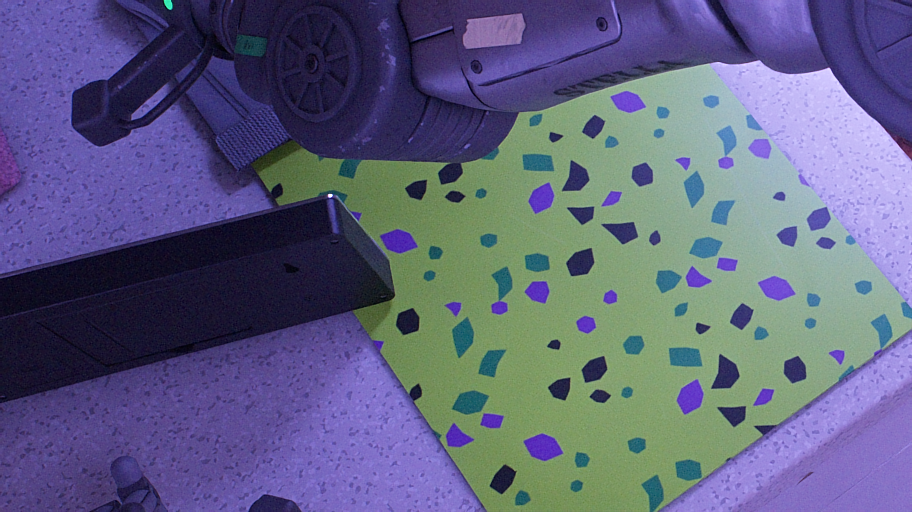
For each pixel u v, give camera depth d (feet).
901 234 2.912
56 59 3.062
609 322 2.817
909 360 2.800
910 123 1.283
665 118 3.006
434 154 1.644
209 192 2.941
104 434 2.736
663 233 2.897
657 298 2.838
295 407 2.757
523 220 2.907
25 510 2.678
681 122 3.002
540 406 2.746
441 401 2.749
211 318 2.697
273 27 1.597
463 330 2.809
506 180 2.943
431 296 2.838
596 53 1.434
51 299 2.514
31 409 2.755
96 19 3.103
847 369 2.779
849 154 2.988
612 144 2.980
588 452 2.709
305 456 2.718
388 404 2.759
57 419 2.747
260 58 1.632
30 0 3.119
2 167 2.938
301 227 2.562
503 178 2.945
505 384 2.764
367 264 2.679
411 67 1.539
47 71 3.050
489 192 2.932
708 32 1.354
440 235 2.892
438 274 2.857
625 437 2.721
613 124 2.999
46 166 2.961
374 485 2.695
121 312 2.592
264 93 1.660
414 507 2.679
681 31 1.362
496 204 2.921
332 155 1.570
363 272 2.699
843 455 3.229
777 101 3.039
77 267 2.537
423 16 1.524
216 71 3.007
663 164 2.961
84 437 2.733
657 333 2.808
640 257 2.875
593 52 1.434
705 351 2.793
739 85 3.054
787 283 2.853
